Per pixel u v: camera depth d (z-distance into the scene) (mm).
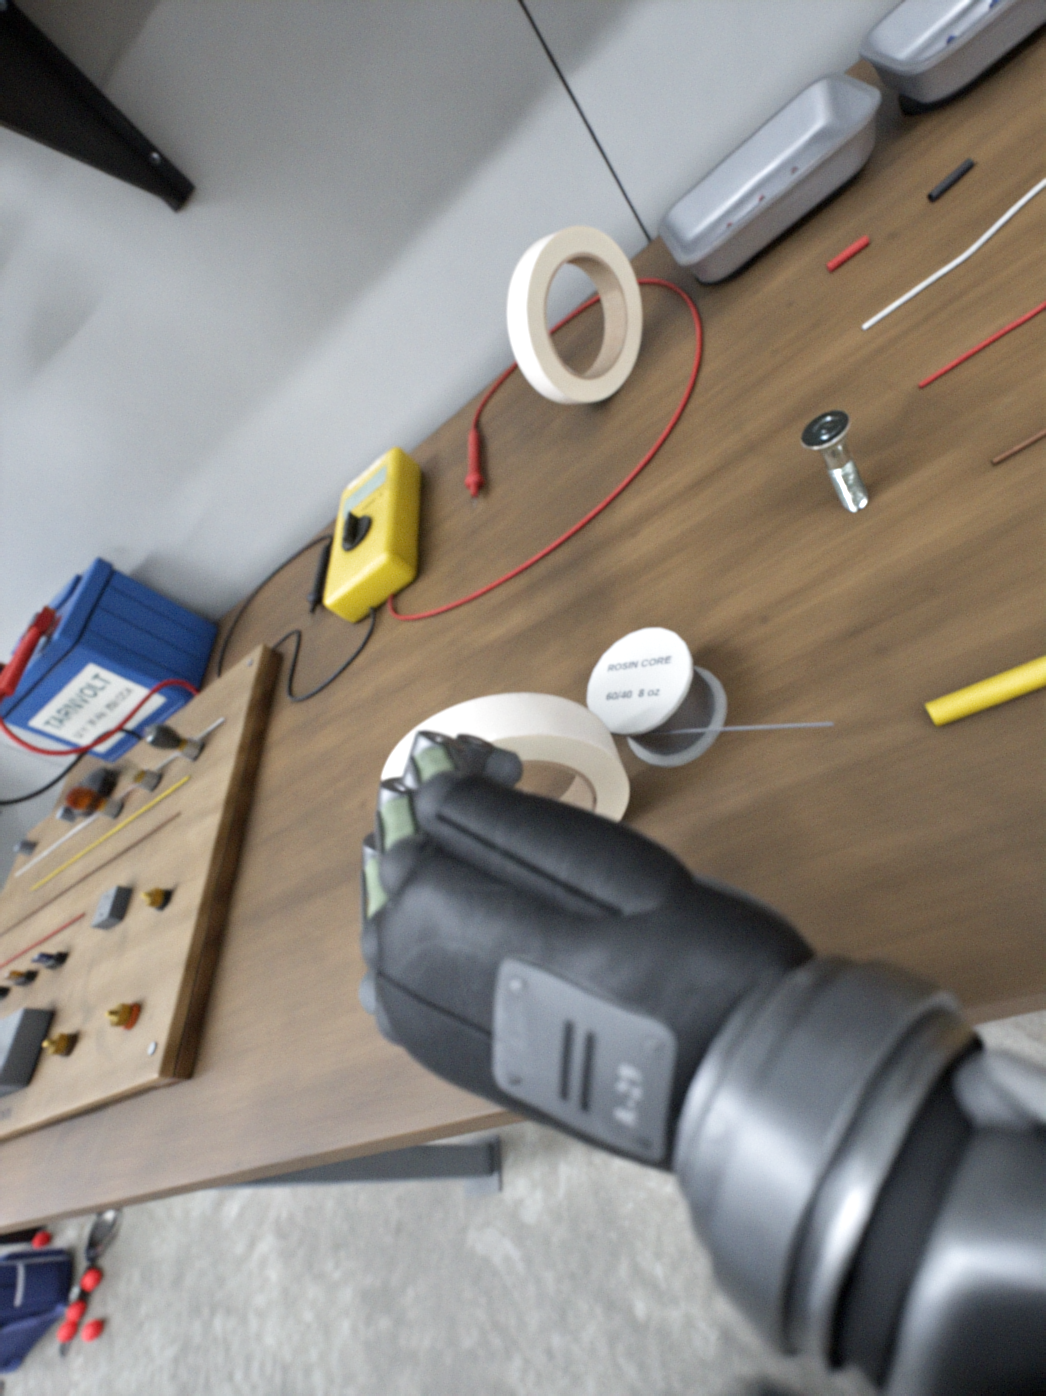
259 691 649
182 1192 439
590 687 321
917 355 340
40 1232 2096
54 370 645
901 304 364
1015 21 377
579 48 504
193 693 798
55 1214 479
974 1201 84
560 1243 1106
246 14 473
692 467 413
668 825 304
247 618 825
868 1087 97
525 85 517
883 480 318
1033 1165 84
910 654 270
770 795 280
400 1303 1236
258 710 638
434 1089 318
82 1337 1755
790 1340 102
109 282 593
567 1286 1069
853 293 393
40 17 465
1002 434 289
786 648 308
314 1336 1318
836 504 329
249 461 738
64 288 593
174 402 680
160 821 632
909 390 333
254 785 595
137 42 479
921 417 321
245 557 838
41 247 568
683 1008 123
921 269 367
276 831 531
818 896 249
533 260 443
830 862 252
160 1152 432
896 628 279
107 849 689
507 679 432
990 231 344
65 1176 491
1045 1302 76
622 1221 1062
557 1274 1087
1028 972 201
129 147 515
